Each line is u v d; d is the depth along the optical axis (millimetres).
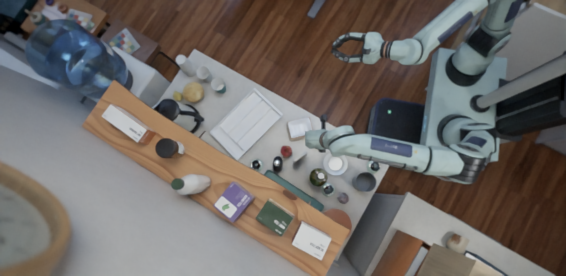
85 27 2201
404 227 1392
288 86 2503
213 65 1610
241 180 985
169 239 573
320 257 845
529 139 2288
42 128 782
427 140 1328
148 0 2751
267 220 874
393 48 988
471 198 2239
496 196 2230
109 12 2756
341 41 1097
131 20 2725
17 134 640
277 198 967
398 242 1295
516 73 1711
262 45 2588
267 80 2526
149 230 560
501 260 1338
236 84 1581
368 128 2285
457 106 1346
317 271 918
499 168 2265
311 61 2529
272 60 2556
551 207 2189
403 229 1390
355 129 2396
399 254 1217
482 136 1007
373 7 2580
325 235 856
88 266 361
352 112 2424
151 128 1041
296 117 1525
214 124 1549
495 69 1365
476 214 2216
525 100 1173
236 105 1559
